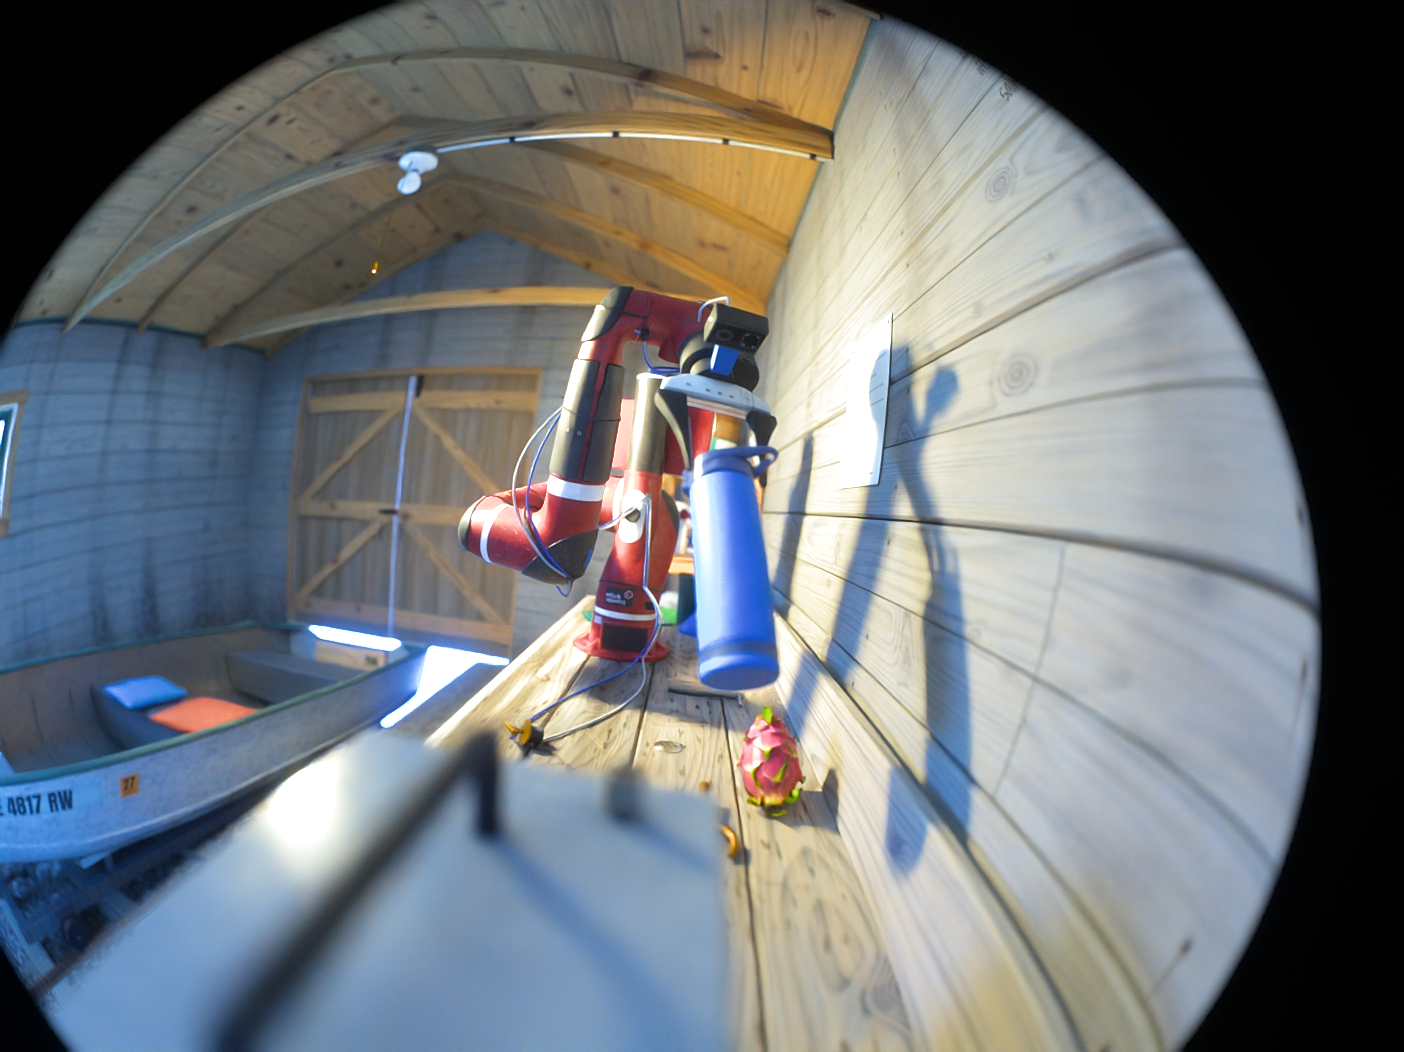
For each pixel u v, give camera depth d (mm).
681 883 170
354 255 2662
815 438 1114
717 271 2206
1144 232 91
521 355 3186
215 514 3282
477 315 3134
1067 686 268
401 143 895
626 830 198
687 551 2280
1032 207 220
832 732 654
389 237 2641
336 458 3567
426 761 227
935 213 416
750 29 460
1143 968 120
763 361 2239
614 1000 117
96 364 1607
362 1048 86
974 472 419
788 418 1482
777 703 971
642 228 2115
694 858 185
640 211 1929
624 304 649
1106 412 218
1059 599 287
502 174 2031
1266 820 64
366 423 3478
